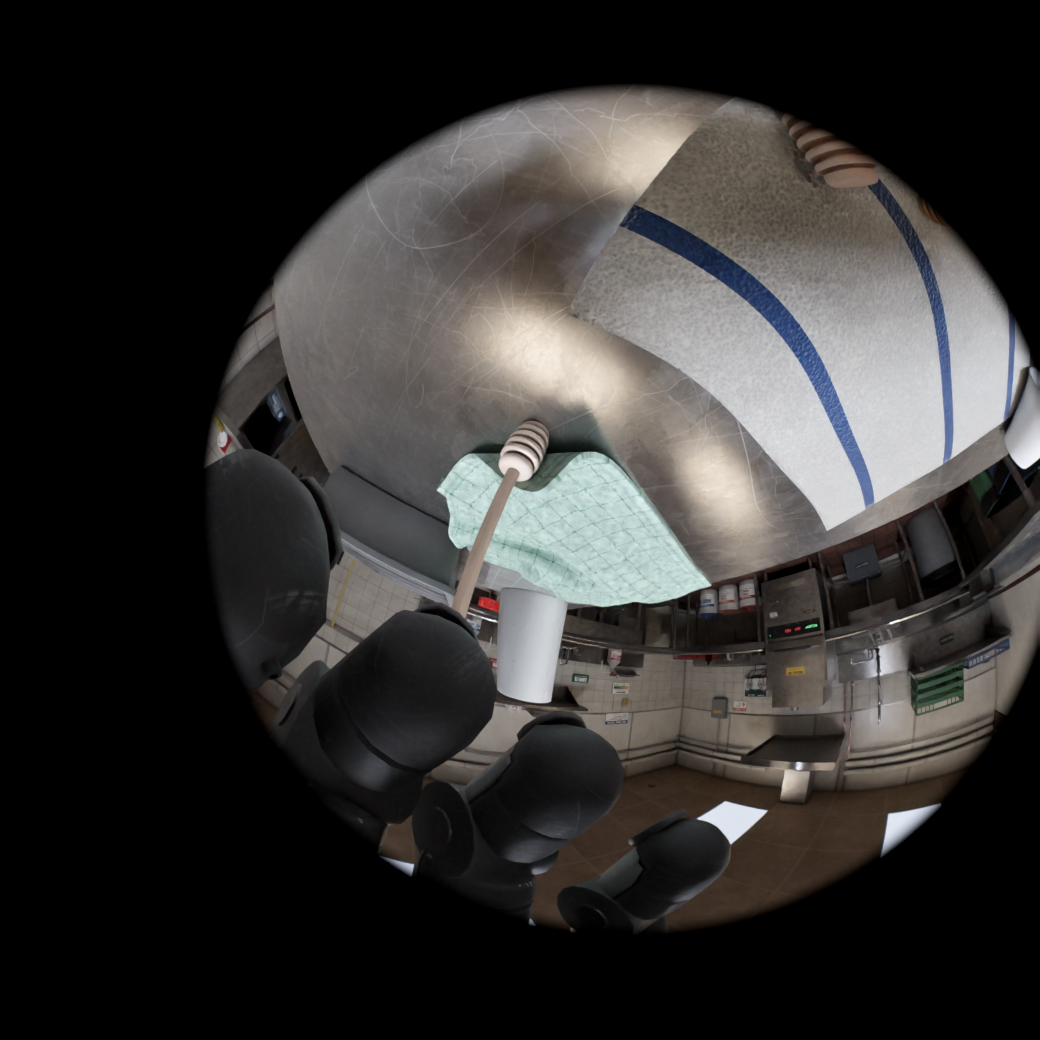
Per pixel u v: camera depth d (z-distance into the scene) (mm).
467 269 66
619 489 199
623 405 138
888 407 96
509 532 294
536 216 50
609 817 1156
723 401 126
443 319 87
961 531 1065
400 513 263
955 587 791
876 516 190
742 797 1376
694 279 74
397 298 67
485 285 76
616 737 2348
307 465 729
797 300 70
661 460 173
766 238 50
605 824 1033
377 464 203
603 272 75
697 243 60
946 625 959
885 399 93
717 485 188
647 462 176
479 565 105
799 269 57
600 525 250
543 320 96
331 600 1093
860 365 84
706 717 2758
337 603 1110
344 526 190
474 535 289
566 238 61
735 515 219
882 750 822
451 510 265
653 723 2742
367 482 236
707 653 2627
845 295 58
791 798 1038
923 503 156
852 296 57
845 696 1554
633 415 144
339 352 80
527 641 511
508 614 549
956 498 1058
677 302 85
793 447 143
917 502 157
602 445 167
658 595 364
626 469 185
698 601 3995
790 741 1643
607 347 109
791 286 66
